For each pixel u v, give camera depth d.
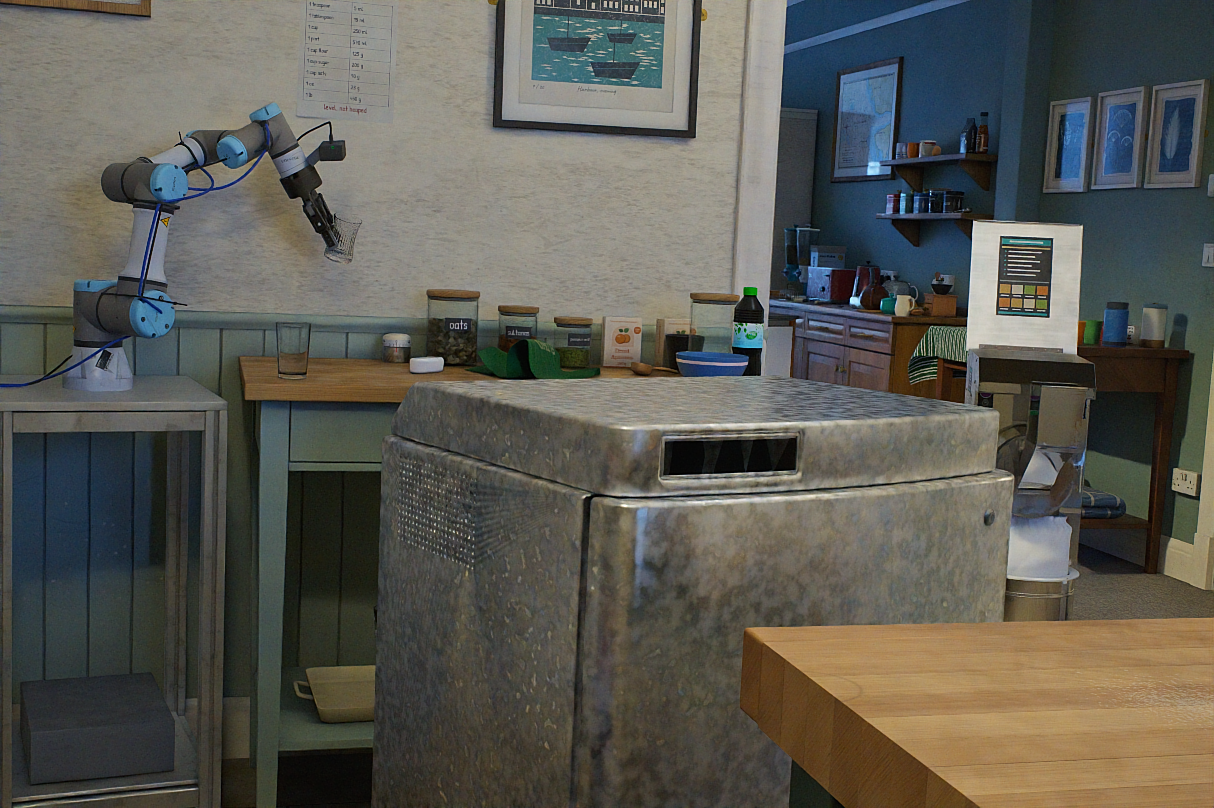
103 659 3.310
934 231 7.837
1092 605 5.299
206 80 3.224
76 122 3.169
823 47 9.295
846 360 7.624
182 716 3.241
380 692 2.365
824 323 7.921
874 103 8.547
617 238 3.493
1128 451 6.164
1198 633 1.196
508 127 3.387
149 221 2.787
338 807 3.140
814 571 1.975
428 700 2.235
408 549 2.274
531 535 1.985
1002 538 2.224
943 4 7.762
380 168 3.338
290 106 3.274
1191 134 5.787
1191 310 5.785
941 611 2.136
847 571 2.007
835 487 2.022
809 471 1.990
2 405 2.611
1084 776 0.852
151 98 3.200
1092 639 1.162
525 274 3.449
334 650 3.436
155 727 2.862
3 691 2.670
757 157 3.537
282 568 2.824
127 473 3.275
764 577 1.933
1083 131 6.500
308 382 2.795
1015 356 4.725
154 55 3.191
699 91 3.499
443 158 3.370
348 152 3.316
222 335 3.291
